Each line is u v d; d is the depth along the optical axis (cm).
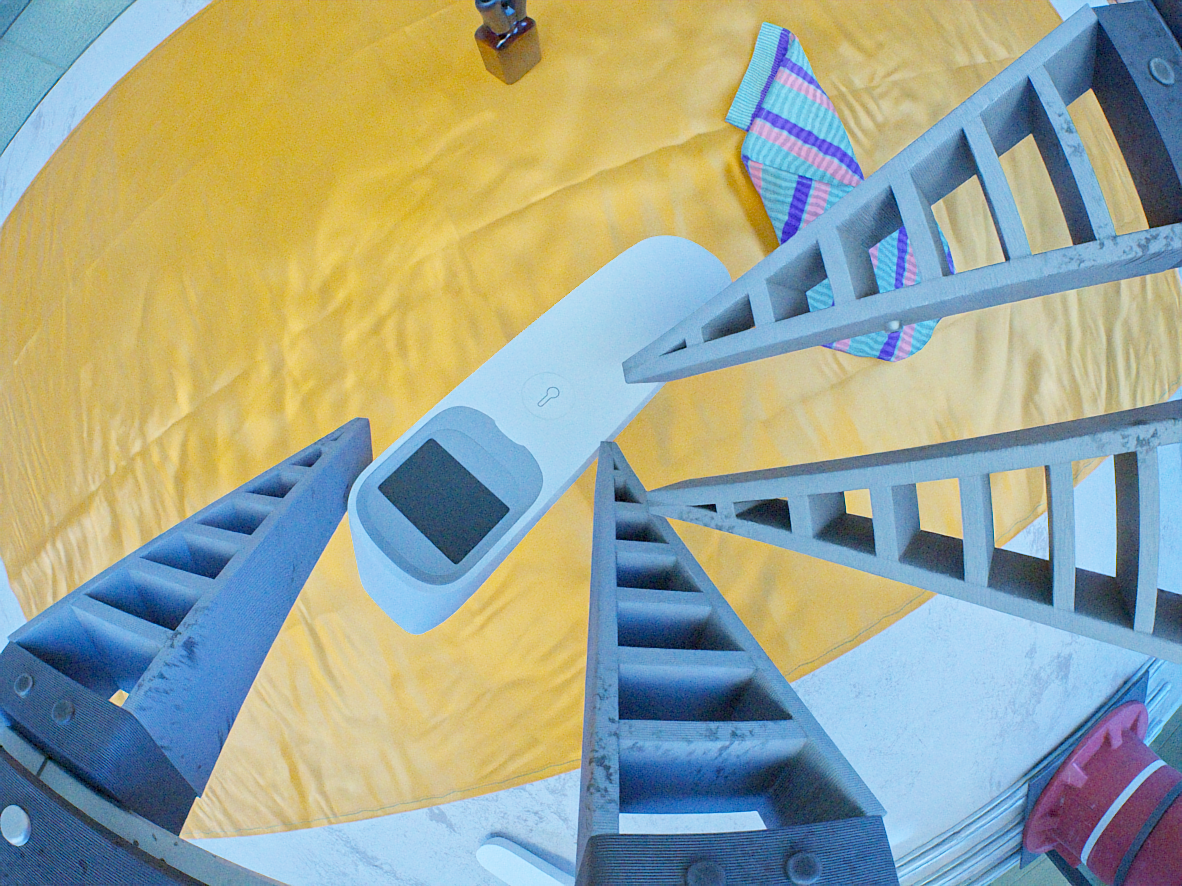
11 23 28.5
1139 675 34.9
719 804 7.1
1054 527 5.3
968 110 5.3
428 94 31.3
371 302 32.8
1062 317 32.0
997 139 6.0
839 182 30.4
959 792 36.8
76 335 33.1
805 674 35.1
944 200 31.4
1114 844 22.6
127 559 7.5
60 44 42.5
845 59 30.4
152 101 30.9
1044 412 32.9
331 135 31.6
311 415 33.6
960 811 37.1
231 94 31.0
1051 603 5.4
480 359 33.1
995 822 35.2
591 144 31.6
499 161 31.8
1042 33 28.8
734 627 8.2
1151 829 19.2
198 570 9.0
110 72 30.4
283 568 9.7
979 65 29.9
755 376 33.0
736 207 31.9
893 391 33.0
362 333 33.0
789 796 6.5
